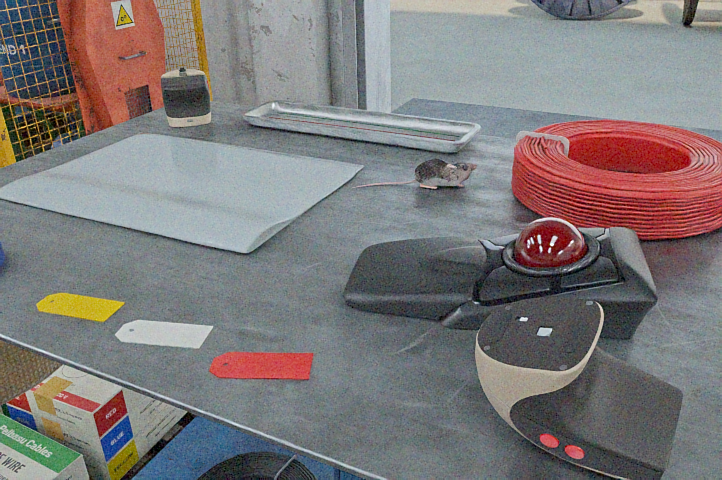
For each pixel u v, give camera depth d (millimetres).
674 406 362
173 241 632
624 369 378
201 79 909
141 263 595
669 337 474
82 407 1160
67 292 553
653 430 349
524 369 342
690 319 493
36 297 547
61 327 507
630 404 359
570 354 338
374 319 505
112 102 2331
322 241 624
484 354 362
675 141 700
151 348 480
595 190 599
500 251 531
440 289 500
